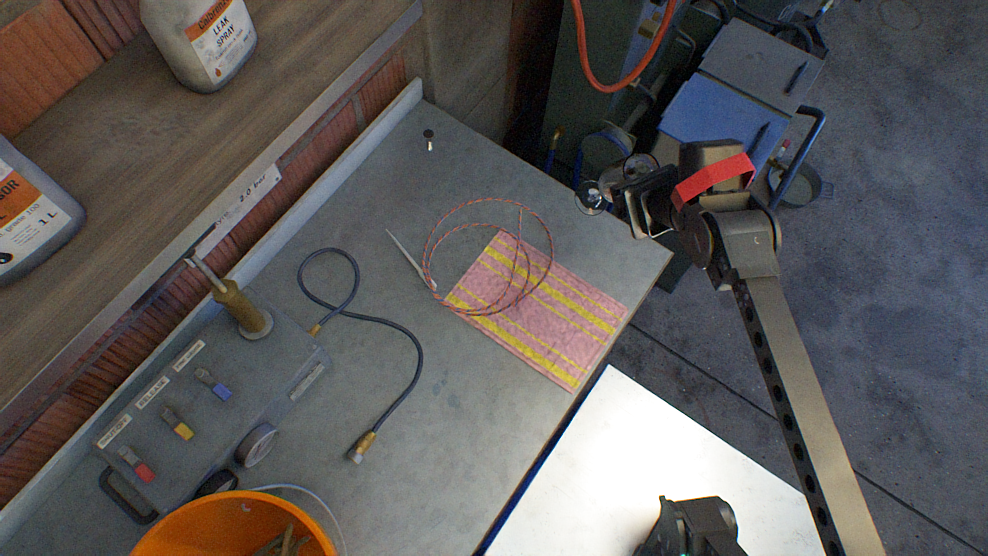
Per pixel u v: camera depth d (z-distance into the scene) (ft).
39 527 3.318
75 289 2.014
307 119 2.308
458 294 3.843
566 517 3.387
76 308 1.990
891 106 8.015
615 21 4.179
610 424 3.578
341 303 3.819
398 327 3.744
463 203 4.075
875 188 7.556
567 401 3.623
